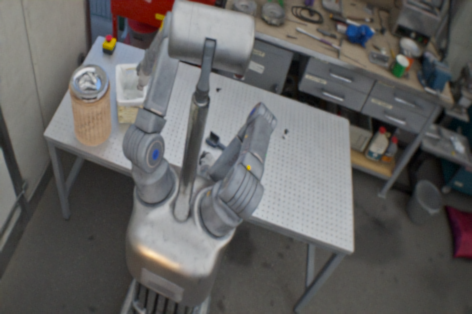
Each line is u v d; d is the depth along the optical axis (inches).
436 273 90.90
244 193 44.34
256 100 84.53
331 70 88.22
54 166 82.21
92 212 97.88
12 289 84.77
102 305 84.36
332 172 74.15
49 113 94.60
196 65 119.50
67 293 85.36
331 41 87.61
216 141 76.16
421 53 85.66
